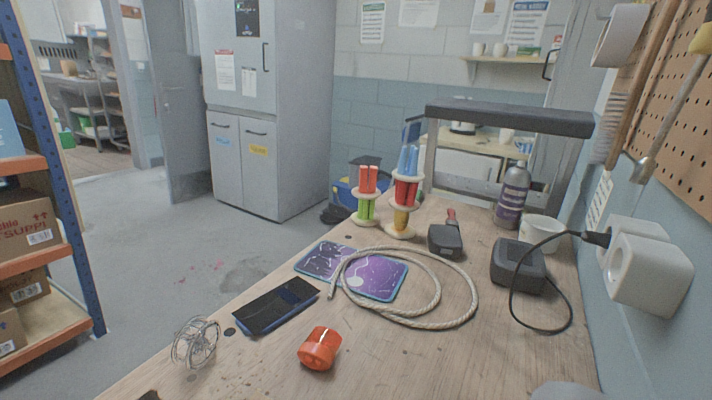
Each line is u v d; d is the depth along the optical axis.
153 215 2.686
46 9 1.138
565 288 0.643
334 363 0.447
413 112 2.559
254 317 0.504
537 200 0.975
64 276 1.909
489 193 1.024
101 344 1.486
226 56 2.427
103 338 1.517
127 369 1.377
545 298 0.609
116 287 1.843
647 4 0.607
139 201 2.920
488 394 0.419
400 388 0.418
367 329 0.509
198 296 1.817
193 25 3.678
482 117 0.891
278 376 0.423
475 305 0.566
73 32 4.895
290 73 2.361
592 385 0.444
